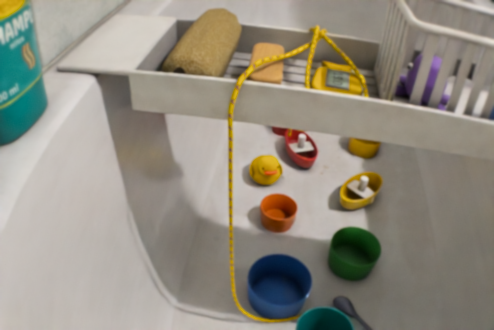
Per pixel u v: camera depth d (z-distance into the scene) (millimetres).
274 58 416
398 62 382
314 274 751
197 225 804
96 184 425
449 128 384
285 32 507
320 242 811
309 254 787
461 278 670
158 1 589
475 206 697
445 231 780
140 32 473
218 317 671
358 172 979
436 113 376
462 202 750
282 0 1314
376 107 384
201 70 394
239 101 404
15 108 301
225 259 765
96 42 450
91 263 414
